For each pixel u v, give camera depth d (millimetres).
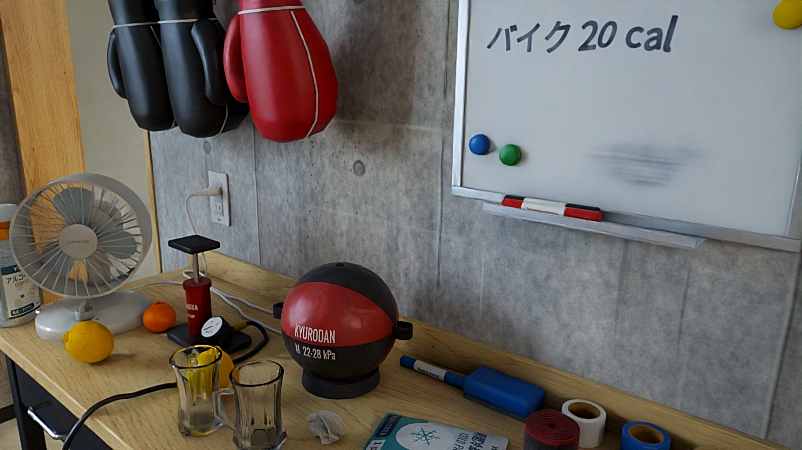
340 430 733
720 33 607
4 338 1014
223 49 970
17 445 2072
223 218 1285
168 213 1451
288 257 1171
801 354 625
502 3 758
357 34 943
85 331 902
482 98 804
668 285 701
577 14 699
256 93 893
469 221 871
